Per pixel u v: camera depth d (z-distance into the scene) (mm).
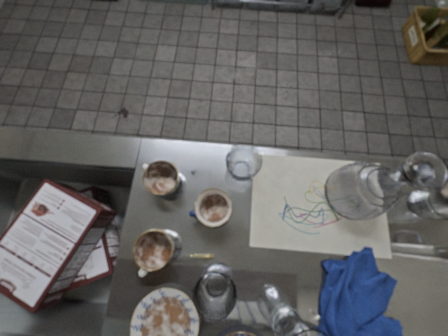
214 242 548
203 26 1841
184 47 1777
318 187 590
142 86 1666
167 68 1716
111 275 757
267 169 603
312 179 596
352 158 615
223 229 557
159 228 556
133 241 547
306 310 507
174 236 551
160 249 534
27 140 622
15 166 692
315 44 1797
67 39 1790
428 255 544
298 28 1844
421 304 513
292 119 1597
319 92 1667
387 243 550
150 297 497
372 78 1706
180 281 522
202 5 1909
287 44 1795
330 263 534
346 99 1650
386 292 518
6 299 699
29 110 1599
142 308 491
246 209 572
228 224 561
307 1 1789
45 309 652
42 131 630
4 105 1609
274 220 564
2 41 1779
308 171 602
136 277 524
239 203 576
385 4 1891
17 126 1563
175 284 520
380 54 1775
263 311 506
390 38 1822
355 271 516
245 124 1582
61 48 1763
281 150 620
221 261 536
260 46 1786
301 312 506
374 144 1547
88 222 618
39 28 1819
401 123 1596
